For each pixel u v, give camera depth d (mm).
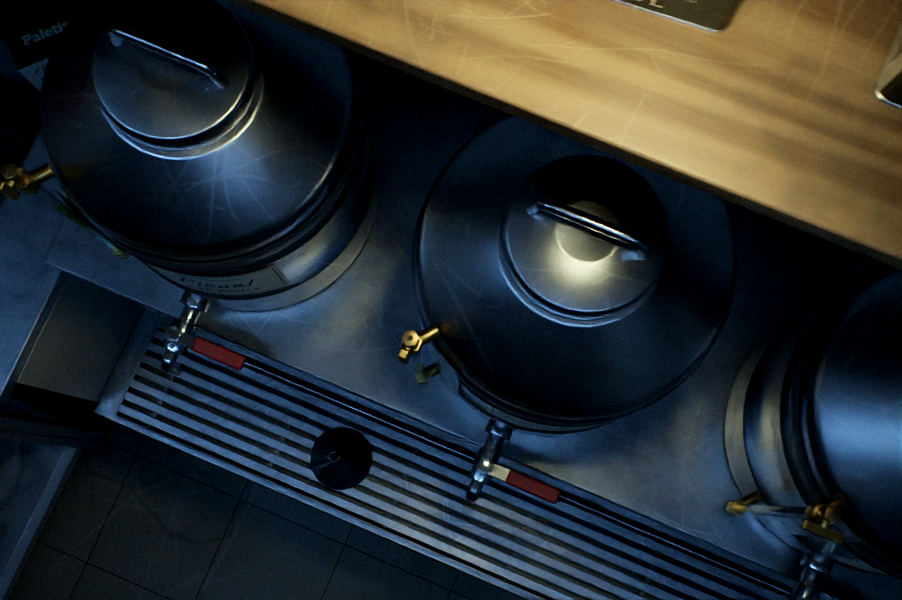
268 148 1060
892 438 1011
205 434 1834
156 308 1428
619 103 709
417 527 1808
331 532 2331
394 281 1433
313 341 1420
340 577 2316
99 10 1101
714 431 1400
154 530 2332
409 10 719
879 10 719
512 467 1828
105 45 1018
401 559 2321
